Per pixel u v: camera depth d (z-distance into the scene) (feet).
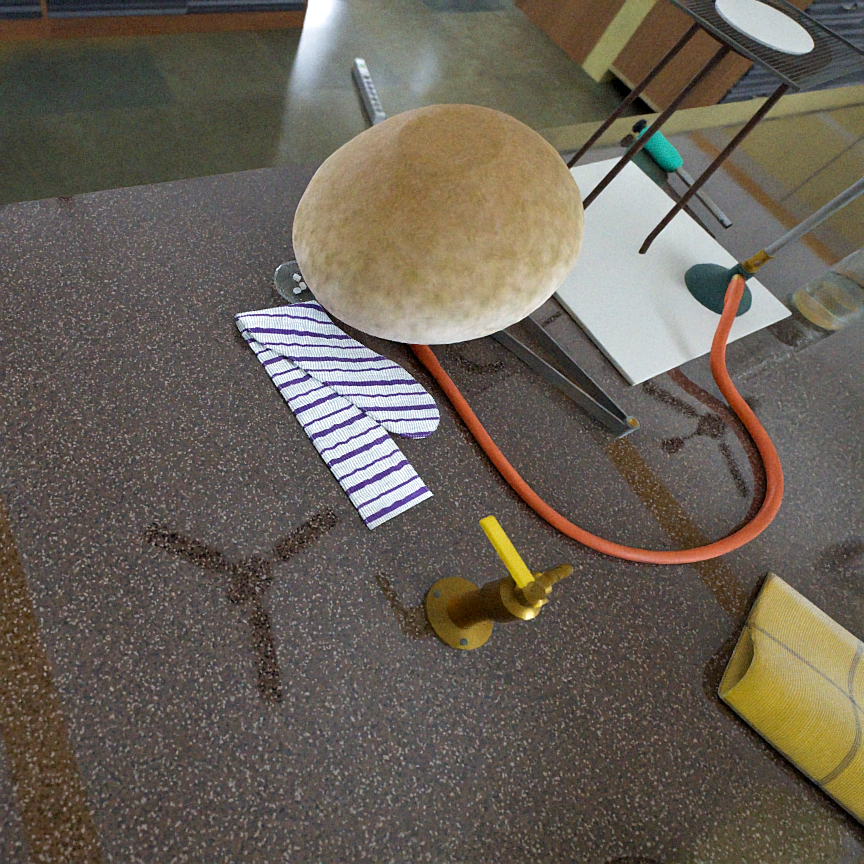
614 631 1.250
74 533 1.137
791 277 2.048
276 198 1.740
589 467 1.458
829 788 1.134
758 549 1.431
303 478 1.292
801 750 1.148
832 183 2.455
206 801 0.961
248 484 1.259
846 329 1.956
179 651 1.067
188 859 0.919
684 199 1.699
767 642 1.265
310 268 1.334
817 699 1.177
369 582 1.201
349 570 1.206
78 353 1.342
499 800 1.045
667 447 1.541
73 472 1.198
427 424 1.414
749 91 7.674
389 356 1.515
